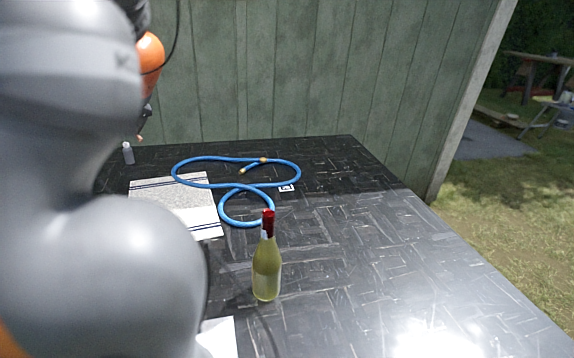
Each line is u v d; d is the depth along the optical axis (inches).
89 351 10.45
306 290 29.57
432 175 87.11
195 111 61.59
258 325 26.13
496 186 103.65
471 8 62.75
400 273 31.94
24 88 8.96
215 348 23.85
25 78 8.92
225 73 58.85
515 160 121.79
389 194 45.17
